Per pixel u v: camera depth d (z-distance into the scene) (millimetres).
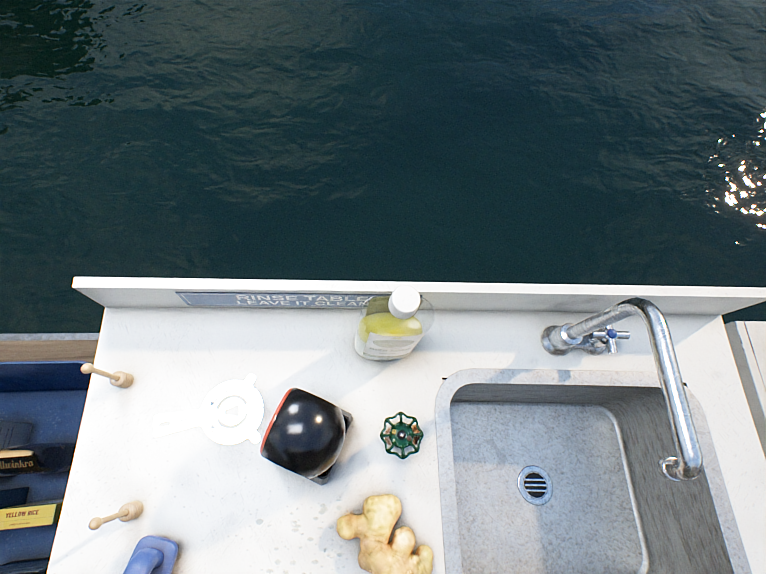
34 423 1204
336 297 663
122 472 632
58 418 1210
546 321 739
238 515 624
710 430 702
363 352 660
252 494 632
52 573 594
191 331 697
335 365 694
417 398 687
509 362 713
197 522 618
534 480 807
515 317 738
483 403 842
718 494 673
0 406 1212
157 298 664
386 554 590
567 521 792
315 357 696
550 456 823
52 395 1226
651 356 732
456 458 810
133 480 630
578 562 775
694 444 465
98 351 680
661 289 670
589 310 738
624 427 835
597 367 720
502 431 830
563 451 827
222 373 680
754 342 837
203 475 636
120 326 693
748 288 679
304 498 635
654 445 770
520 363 714
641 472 796
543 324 737
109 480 628
